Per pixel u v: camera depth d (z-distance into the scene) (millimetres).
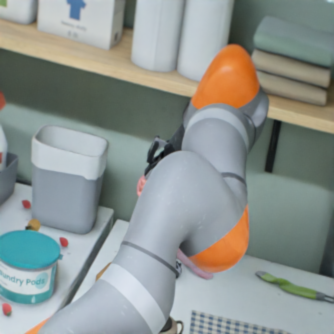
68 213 2420
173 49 2242
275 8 2441
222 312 2248
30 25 2374
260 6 2447
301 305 2352
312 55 2183
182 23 2360
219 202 1550
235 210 1580
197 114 1746
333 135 2537
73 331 1482
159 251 1506
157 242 1507
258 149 2597
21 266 2040
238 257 1603
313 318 2306
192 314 2210
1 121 2729
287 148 2578
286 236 2679
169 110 2608
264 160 2605
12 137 2742
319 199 2615
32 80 2660
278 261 2714
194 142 1695
